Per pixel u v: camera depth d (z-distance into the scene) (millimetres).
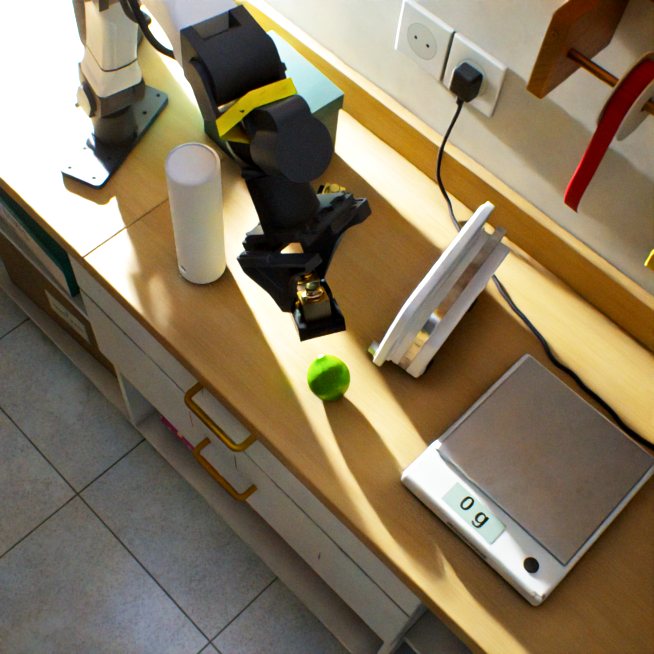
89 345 1958
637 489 1043
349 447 1082
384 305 1184
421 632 1390
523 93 1086
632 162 1027
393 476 1067
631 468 1047
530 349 1164
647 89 802
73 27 1403
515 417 1070
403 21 1150
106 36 1027
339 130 1331
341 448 1081
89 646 1806
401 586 1139
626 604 1008
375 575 1196
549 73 870
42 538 1908
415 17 1129
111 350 1538
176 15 794
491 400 1080
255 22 795
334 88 1209
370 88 1280
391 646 1463
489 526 1008
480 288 1067
